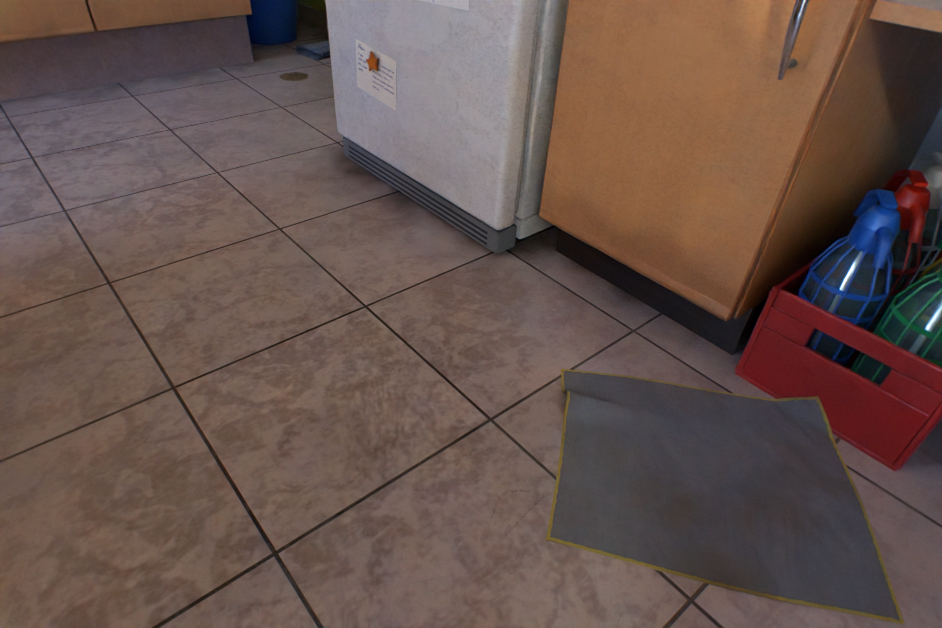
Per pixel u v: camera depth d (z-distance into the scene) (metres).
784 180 0.738
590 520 0.720
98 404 0.836
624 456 0.800
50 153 1.474
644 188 0.902
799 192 0.780
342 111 1.403
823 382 0.830
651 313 1.056
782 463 0.801
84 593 0.629
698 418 0.860
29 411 0.821
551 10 0.923
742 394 0.905
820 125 0.707
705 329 0.996
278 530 0.695
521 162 1.078
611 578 0.666
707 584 0.665
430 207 1.284
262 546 0.679
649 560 0.683
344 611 0.625
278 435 0.806
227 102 1.807
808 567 0.684
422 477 0.762
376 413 0.844
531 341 0.982
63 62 1.785
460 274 1.128
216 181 1.391
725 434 0.838
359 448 0.794
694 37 0.758
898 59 0.767
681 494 0.756
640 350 0.976
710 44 0.746
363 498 0.734
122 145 1.529
